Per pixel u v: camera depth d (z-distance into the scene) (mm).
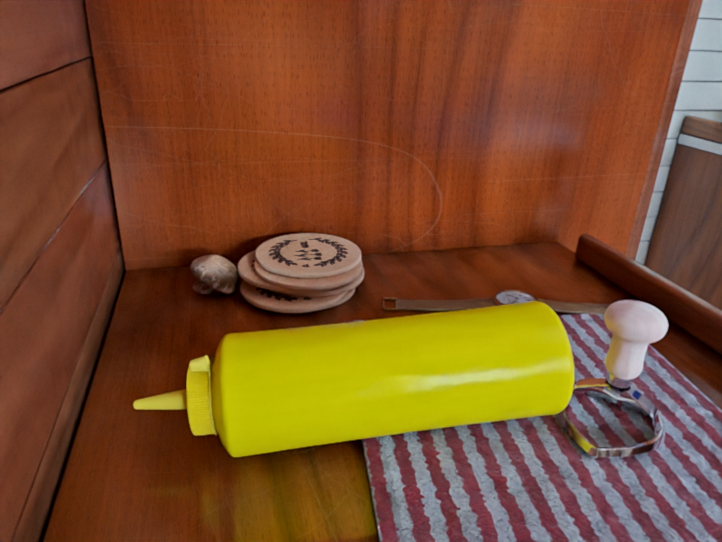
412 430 322
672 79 622
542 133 610
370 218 601
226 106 519
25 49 309
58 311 336
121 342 435
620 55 594
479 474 315
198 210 552
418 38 536
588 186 653
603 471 320
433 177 600
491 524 284
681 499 303
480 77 567
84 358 388
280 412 294
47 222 327
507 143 604
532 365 312
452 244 640
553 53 575
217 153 534
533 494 303
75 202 398
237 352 303
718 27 1316
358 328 321
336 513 292
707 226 1346
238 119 526
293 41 510
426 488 304
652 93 623
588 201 661
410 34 533
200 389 303
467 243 644
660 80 618
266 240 583
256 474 315
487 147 601
